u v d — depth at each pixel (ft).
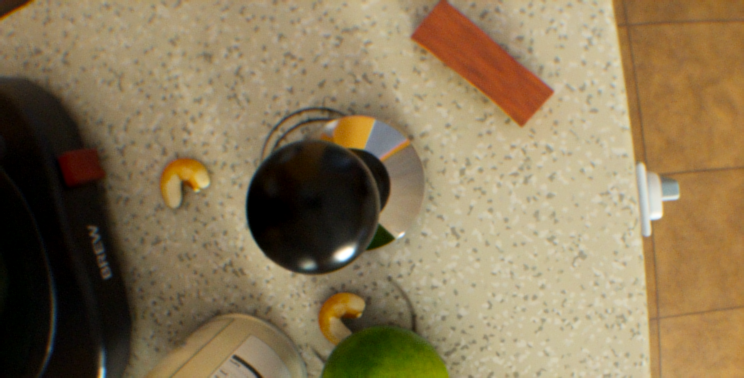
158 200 0.811
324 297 0.869
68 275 0.732
